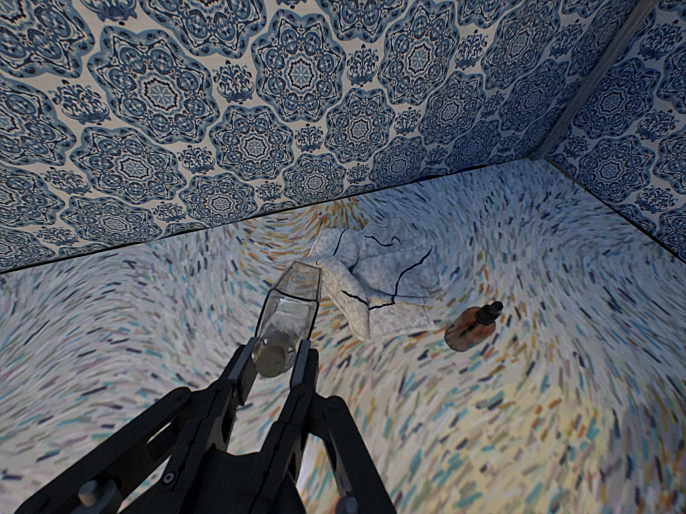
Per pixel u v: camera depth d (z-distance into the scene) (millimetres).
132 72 327
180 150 418
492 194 611
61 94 328
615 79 524
